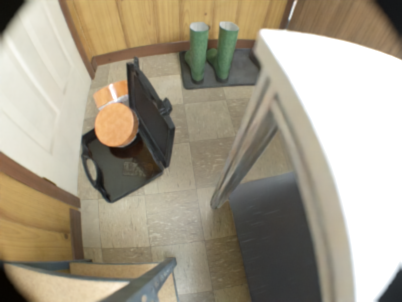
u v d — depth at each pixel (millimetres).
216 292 715
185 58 1192
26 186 479
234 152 379
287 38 165
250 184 681
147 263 622
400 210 98
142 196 877
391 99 148
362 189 106
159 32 1104
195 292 713
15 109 447
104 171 911
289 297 515
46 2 497
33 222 478
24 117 499
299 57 154
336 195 110
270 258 578
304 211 645
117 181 896
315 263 564
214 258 780
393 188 106
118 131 881
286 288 531
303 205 654
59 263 525
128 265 612
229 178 450
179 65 1212
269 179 691
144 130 951
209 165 950
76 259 663
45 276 274
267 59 170
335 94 138
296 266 563
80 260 650
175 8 960
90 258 739
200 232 825
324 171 121
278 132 1040
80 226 785
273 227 622
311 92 136
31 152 532
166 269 486
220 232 828
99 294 278
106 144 882
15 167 422
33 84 551
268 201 658
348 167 112
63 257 591
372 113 135
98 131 882
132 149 964
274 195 667
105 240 783
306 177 164
